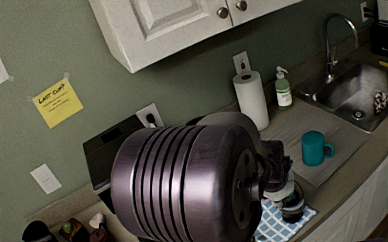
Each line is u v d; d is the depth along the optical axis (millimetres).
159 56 654
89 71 895
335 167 826
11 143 848
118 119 1009
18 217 952
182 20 651
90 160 715
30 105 839
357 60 1342
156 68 1000
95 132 987
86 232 891
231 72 1146
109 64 918
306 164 884
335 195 745
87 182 1045
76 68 871
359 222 1009
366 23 1459
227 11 654
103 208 1039
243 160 172
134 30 603
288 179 473
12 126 830
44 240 798
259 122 1119
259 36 1139
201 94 1124
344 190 745
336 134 946
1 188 879
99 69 909
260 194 169
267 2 723
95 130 984
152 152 170
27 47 764
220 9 647
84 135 971
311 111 1126
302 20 1211
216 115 249
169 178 155
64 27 799
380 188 983
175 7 623
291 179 483
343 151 868
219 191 142
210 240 148
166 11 618
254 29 1115
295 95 1261
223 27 696
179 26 647
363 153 828
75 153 980
